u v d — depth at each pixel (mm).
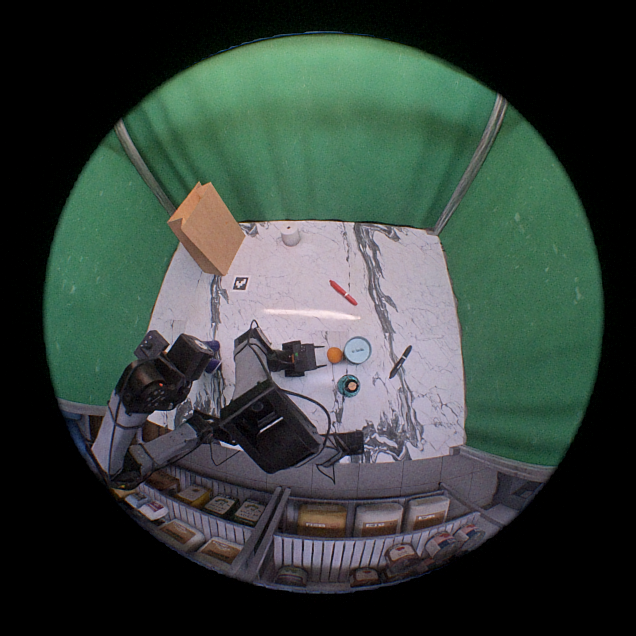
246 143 496
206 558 319
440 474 1099
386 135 465
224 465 1165
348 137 481
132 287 587
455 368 606
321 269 752
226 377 615
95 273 404
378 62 240
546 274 284
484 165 427
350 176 619
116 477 146
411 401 577
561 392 209
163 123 349
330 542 564
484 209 493
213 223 609
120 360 524
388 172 596
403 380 602
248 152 529
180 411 567
